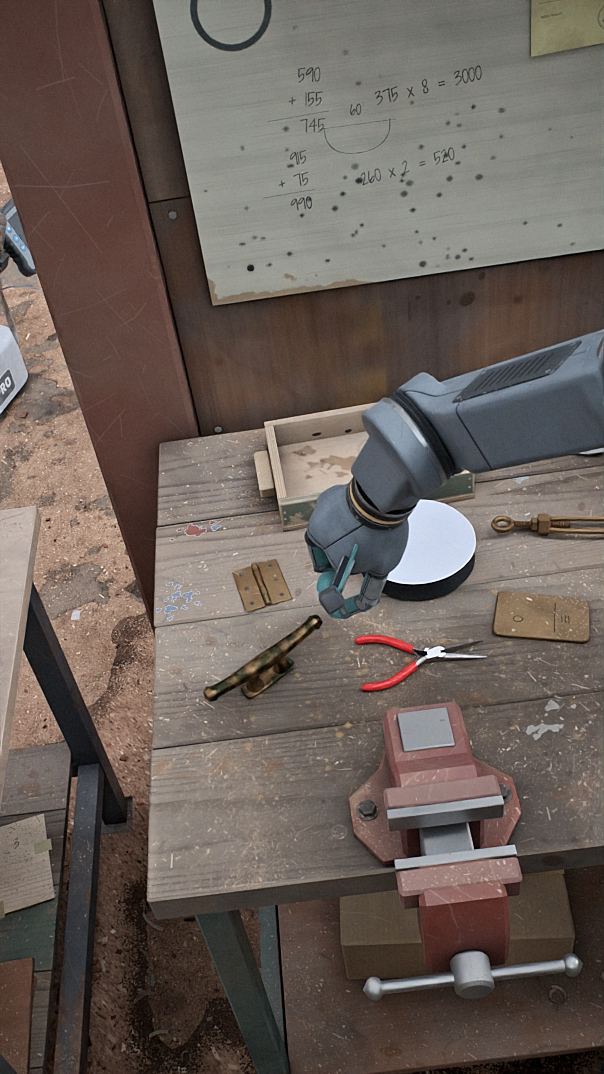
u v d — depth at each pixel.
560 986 1.585
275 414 1.599
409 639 1.244
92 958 1.710
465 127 1.284
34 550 1.553
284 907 1.729
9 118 1.230
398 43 1.209
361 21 1.190
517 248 1.404
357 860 1.049
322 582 0.968
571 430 0.677
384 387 1.576
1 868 1.777
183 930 1.921
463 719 1.153
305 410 1.598
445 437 0.775
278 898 1.062
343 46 1.207
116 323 1.433
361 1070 1.535
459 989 0.886
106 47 1.188
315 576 1.337
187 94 1.233
